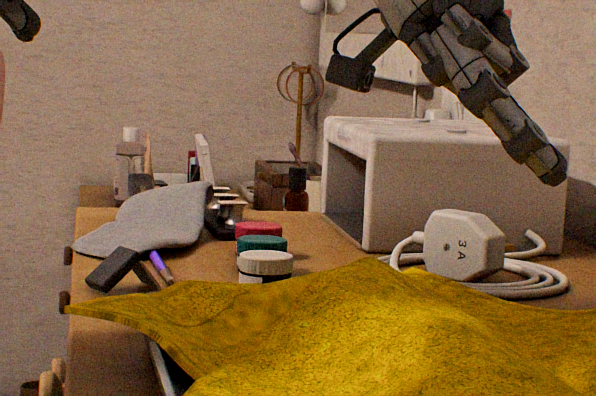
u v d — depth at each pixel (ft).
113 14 7.466
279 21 7.634
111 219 3.591
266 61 7.658
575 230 3.673
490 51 2.242
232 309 2.229
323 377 1.793
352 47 6.316
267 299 2.276
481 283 2.794
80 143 7.548
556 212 3.287
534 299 2.750
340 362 1.818
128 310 2.011
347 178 3.802
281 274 2.664
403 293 2.042
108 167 7.597
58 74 7.466
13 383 7.702
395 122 3.643
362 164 3.803
